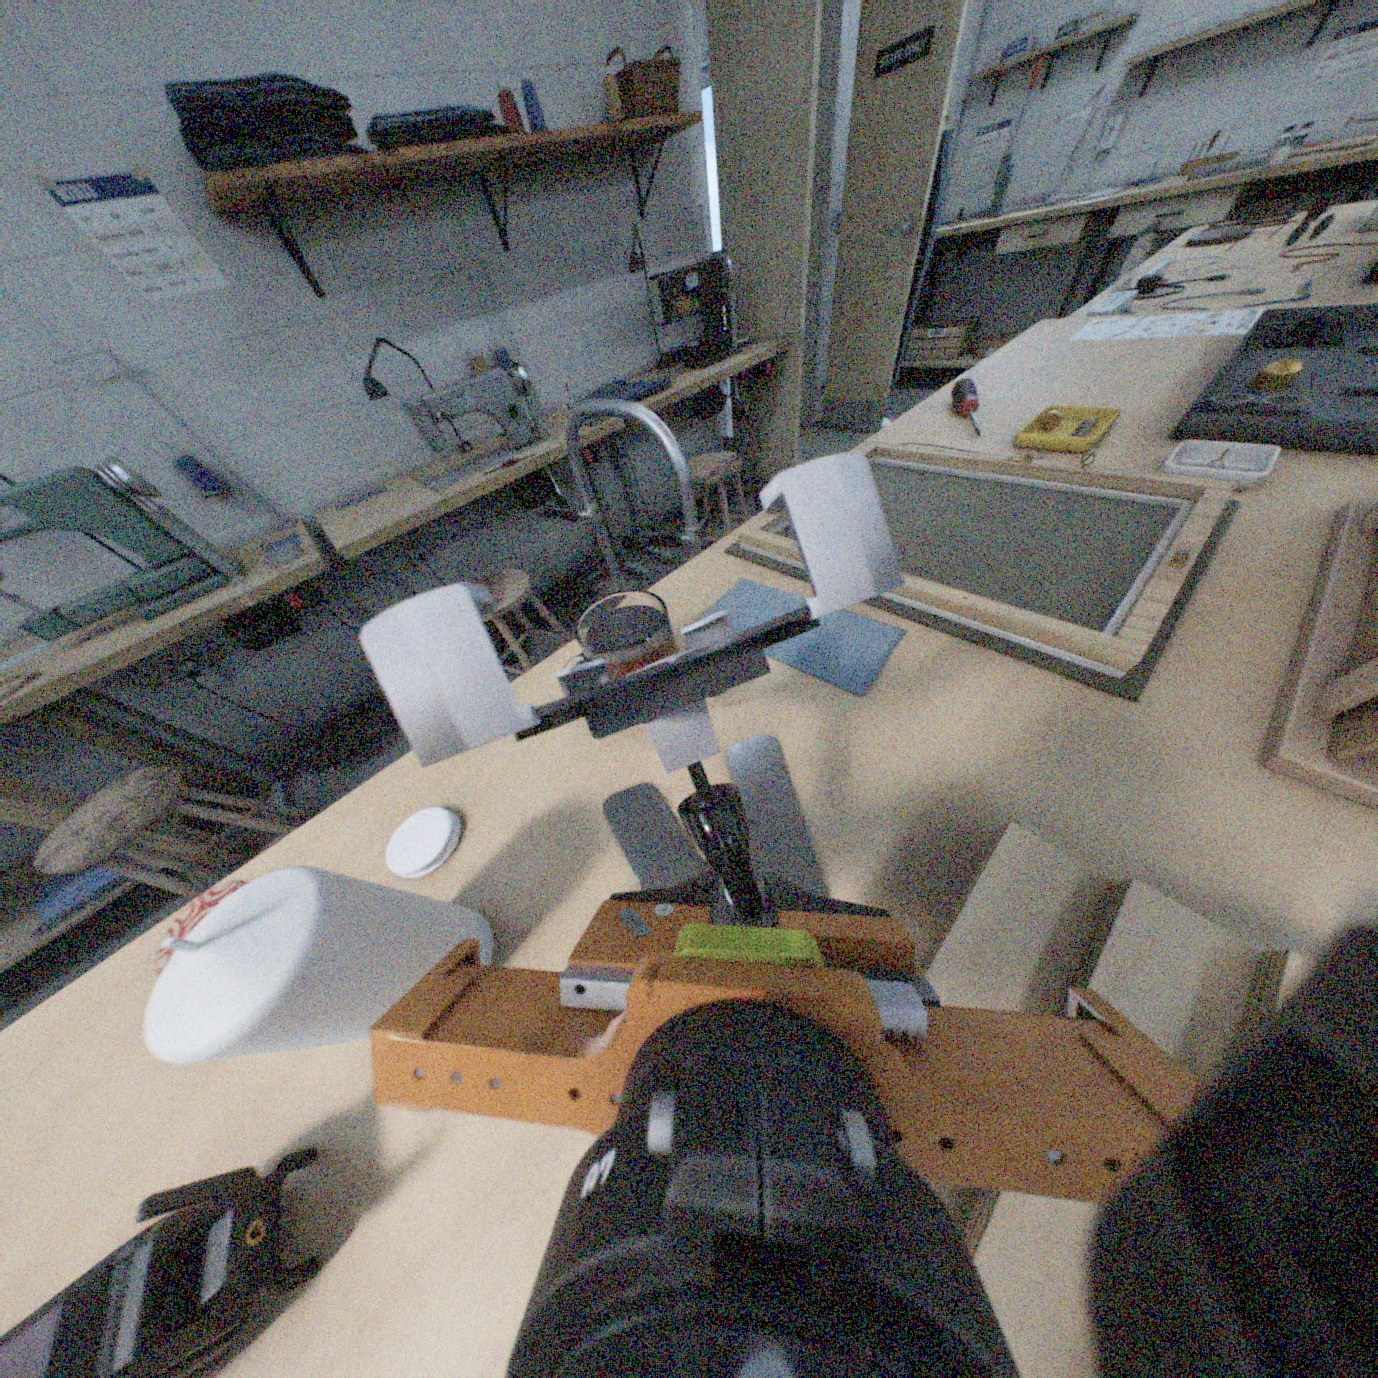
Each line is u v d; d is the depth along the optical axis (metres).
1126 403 0.572
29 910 1.232
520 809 0.315
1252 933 0.194
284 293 1.184
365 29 1.062
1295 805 0.224
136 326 1.054
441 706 0.055
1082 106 2.293
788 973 0.081
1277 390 0.513
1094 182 2.414
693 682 0.075
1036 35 2.258
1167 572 0.319
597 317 1.769
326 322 1.264
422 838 0.300
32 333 0.969
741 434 2.374
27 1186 0.217
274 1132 0.212
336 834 0.332
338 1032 0.168
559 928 0.253
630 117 1.391
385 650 0.056
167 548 1.064
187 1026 0.134
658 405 1.637
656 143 1.579
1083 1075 0.079
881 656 0.345
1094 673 0.296
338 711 1.864
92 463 1.111
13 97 0.836
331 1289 0.174
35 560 1.127
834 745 0.301
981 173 2.686
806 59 1.341
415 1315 0.165
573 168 1.473
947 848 0.242
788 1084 0.051
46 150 0.881
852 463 0.061
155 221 1.001
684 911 0.120
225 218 1.062
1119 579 0.352
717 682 0.076
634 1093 0.069
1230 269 1.026
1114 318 0.821
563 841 0.291
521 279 1.531
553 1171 0.185
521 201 1.424
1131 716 0.274
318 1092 0.220
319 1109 0.215
